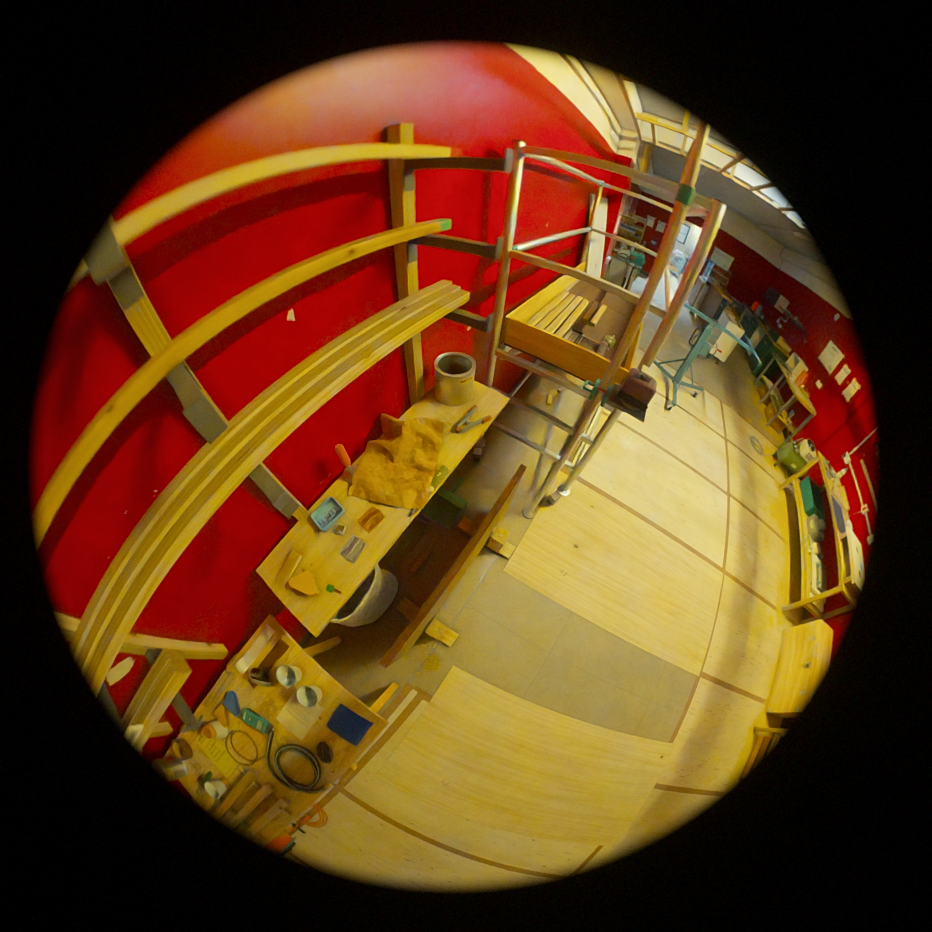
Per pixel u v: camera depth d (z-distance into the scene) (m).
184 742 0.435
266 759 0.513
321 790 0.480
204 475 0.386
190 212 0.201
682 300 0.661
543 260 0.880
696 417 2.600
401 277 0.705
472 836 0.721
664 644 1.386
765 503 1.981
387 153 0.315
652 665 1.319
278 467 0.716
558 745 1.090
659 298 4.777
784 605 1.343
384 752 1.067
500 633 1.505
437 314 0.675
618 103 0.685
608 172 1.581
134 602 0.246
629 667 1.335
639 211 4.528
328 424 0.820
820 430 1.695
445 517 1.903
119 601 0.241
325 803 0.792
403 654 1.247
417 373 1.022
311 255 0.462
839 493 1.165
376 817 0.781
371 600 1.222
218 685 0.623
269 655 0.762
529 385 2.652
